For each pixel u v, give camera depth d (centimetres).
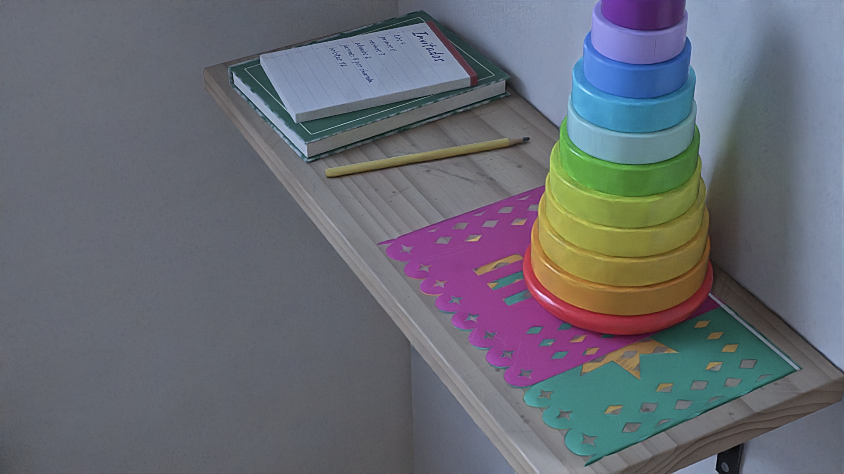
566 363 88.0
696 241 88.1
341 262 145.1
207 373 144.3
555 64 108.3
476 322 91.4
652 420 83.8
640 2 79.3
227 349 143.9
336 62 114.0
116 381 139.2
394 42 116.5
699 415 84.2
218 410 147.7
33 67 117.7
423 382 155.8
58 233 127.2
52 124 121.2
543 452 82.0
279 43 127.8
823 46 80.0
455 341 90.1
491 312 92.1
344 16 129.6
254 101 113.6
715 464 104.5
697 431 83.1
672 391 85.8
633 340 89.6
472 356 88.9
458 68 112.8
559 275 89.0
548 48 108.6
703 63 90.9
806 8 80.4
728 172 92.0
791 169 86.0
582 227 86.7
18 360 132.4
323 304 146.9
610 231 85.8
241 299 141.3
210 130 129.2
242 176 133.5
